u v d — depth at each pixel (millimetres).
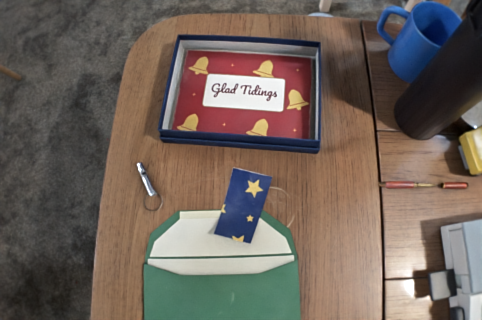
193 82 421
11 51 1375
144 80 437
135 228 380
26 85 1312
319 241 372
